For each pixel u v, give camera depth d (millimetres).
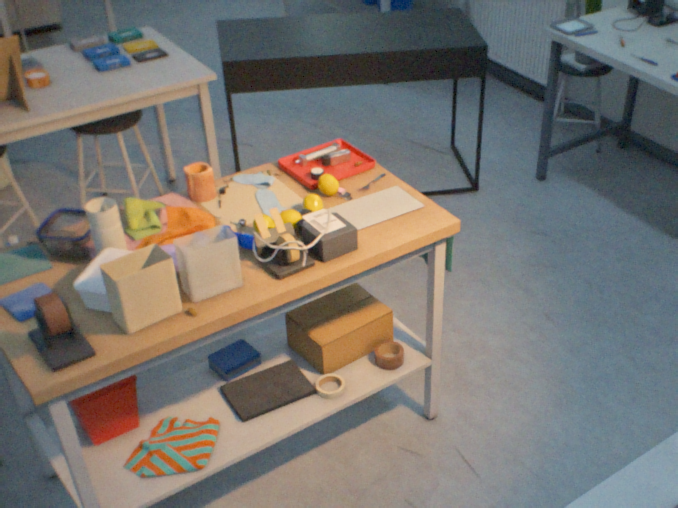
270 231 2443
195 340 2307
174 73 3639
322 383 2896
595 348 3569
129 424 2680
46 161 4565
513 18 5148
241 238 2482
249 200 2716
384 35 4053
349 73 3931
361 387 2894
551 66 4221
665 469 2043
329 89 5383
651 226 4307
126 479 2553
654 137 4843
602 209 4413
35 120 3284
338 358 2926
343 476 2990
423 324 3645
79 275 2383
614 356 3534
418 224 2649
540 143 4495
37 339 2145
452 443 3129
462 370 3433
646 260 4076
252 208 2681
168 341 2200
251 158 4676
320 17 4199
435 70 4026
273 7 6438
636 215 4381
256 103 5192
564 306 3778
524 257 4055
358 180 2838
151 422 2733
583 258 4068
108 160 4599
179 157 4653
